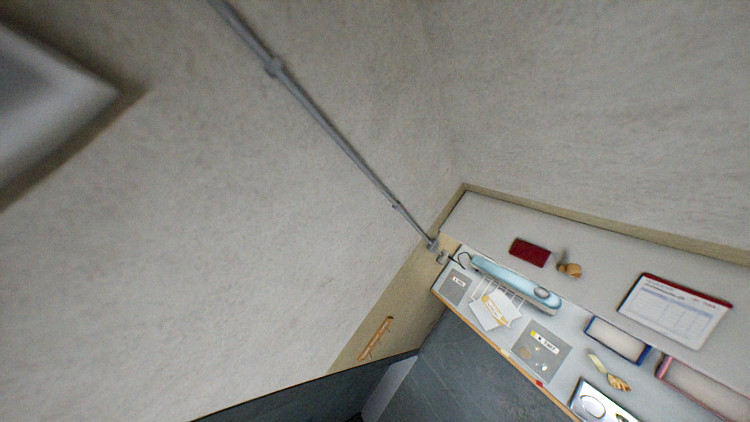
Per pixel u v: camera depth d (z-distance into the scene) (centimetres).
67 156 23.6
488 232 81.1
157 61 24.5
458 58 45.9
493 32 37.8
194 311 38.9
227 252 38.1
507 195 79.7
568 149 47.6
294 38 31.5
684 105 31.8
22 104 18.9
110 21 22.1
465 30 40.5
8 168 20.2
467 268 120.1
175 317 37.2
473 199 93.2
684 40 27.5
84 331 30.7
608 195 51.5
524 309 95.6
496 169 70.4
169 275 33.8
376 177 55.7
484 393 147.1
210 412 52.1
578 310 86.0
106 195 26.2
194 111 27.8
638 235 56.8
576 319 85.1
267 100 32.4
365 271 71.7
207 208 33.2
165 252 32.2
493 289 106.9
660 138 36.4
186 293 36.6
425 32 46.0
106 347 33.0
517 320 95.0
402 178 63.4
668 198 44.1
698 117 32.2
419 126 58.5
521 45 36.8
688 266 50.9
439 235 102.8
